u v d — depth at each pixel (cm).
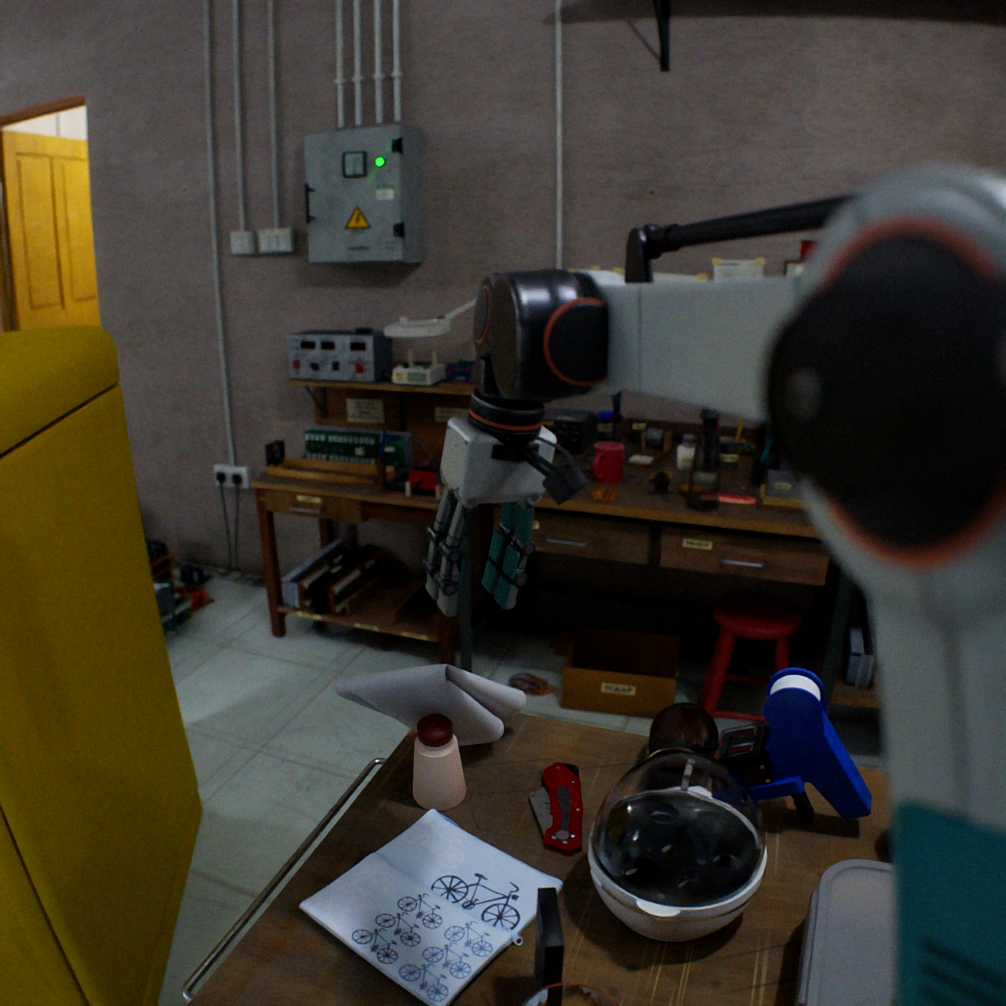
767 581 268.3
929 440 13.2
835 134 217.1
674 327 41.2
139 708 158.5
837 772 75.6
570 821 82.0
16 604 107.1
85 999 118.2
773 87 219.2
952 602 16.1
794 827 80.3
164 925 152.2
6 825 104.2
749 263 238.8
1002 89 194.4
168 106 294.2
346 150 258.2
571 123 244.5
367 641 292.9
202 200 301.9
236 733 235.3
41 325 413.8
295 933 67.9
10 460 108.5
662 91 231.3
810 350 16.6
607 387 53.6
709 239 46.0
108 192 317.5
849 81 210.5
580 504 202.2
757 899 70.8
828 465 16.3
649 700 240.1
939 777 17.3
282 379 313.6
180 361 329.8
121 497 159.9
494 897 71.9
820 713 73.4
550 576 297.9
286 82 273.8
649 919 63.1
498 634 297.7
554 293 50.4
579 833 80.1
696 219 240.6
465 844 78.6
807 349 16.7
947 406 12.7
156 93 294.4
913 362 13.4
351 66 263.5
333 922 67.3
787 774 78.0
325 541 322.5
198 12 276.7
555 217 256.3
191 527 356.3
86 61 301.6
